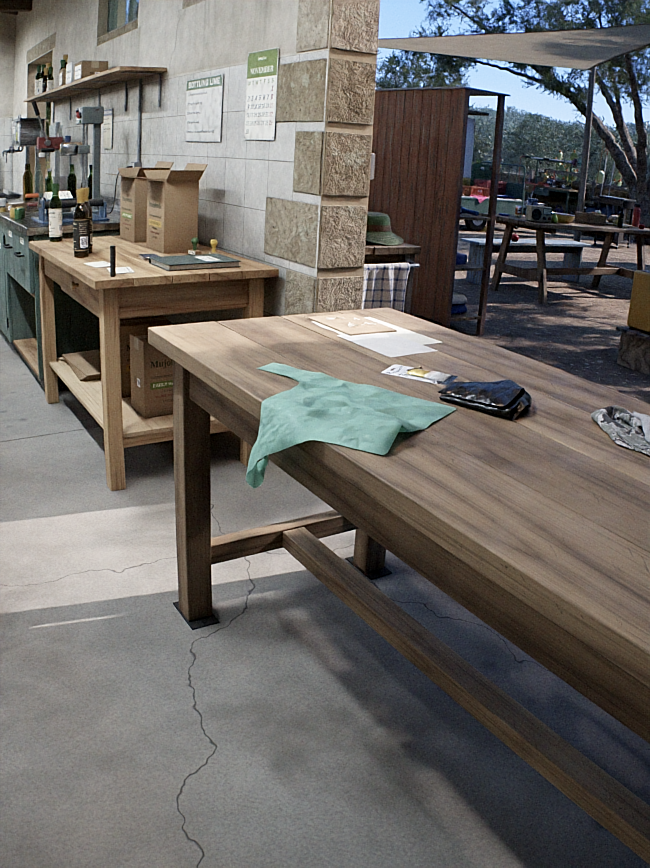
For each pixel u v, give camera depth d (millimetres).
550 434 1320
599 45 6174
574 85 13436
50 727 1640
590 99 9387
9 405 3643
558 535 966
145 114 3942
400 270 3169
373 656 1995
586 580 862
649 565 898
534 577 867
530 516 1015
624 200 12495
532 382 1618
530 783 1563
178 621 2090
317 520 2234
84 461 3068
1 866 1250
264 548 2158
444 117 4981
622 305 7337
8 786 1450
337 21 2365
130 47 4050
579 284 8390
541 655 944
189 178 3044
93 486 2856
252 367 1598
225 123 3125
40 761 1534
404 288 3209
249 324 1964
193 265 2740
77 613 2081
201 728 1694
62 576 2254
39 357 3758
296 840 1401
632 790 1529
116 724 1678
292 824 1440
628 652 753
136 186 3342
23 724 1637
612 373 4832
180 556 2048
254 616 2139
